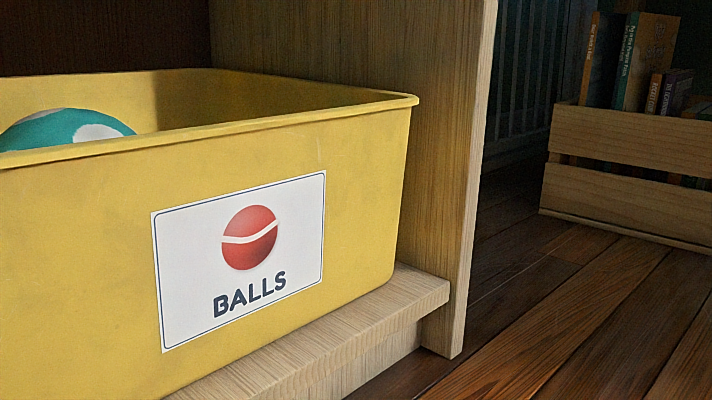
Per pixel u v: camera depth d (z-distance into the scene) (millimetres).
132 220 236
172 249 255
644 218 692
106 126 377
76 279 224
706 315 518
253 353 319
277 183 293
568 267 612
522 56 1125
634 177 758
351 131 327
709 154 631
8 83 407
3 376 213
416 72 397
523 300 536
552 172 755
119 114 474
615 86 718
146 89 488
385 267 396
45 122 360
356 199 349
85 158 214
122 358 251
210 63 570
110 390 251
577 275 594
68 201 213
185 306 269
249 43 521
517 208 805
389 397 392
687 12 1151
